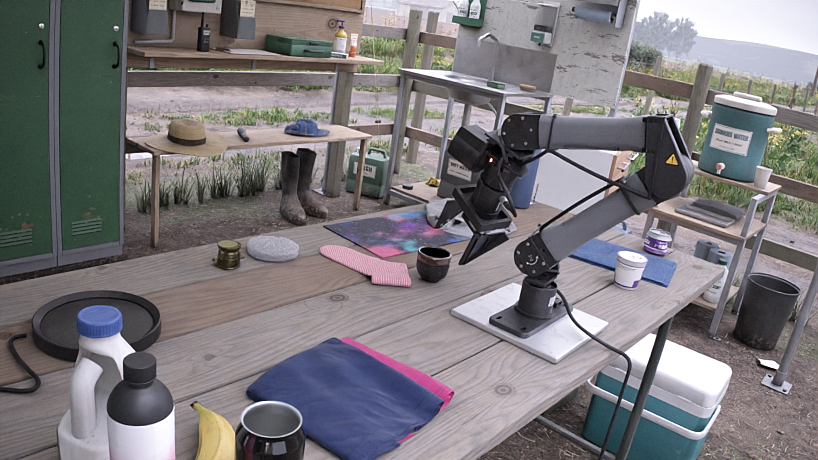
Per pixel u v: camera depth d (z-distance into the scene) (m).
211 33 3.157
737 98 2.933
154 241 3.023
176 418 0.745
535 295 1.098
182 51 2.875
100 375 0.578
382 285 1.202
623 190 0.981
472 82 4.117
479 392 0.903
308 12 3.562
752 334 2.927
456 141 1.115
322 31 3.683
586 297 1.303
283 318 1.023
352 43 3.737
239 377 0.850
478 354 1.006
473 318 1.099
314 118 6.834
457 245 1.471
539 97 3.962
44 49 2.216
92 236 2.655
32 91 2.272
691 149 3.559
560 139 1.020
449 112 4.434
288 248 1.257
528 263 1.094
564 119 1.015
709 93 3.488
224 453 0.653
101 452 0.573
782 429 2.282
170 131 2.991
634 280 1.353
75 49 2.344
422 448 0.766
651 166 0.939
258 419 0.622
